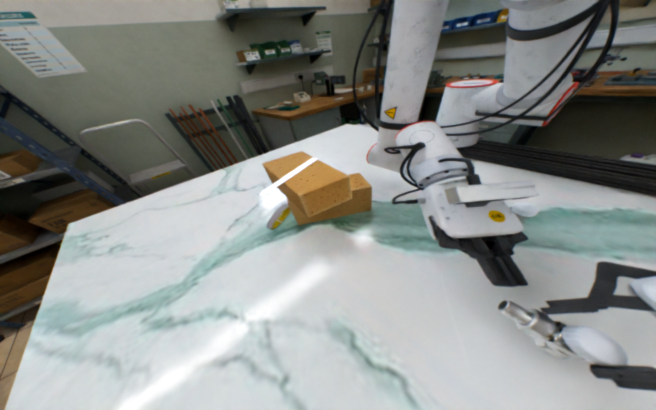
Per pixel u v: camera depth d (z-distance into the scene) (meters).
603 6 0.257
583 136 1.584
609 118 1.441
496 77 1.558
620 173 0.454
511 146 0.608
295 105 1.727
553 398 0.210
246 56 1.430
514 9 0.277
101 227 0.577
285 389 0.242
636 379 0.154
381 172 0.630
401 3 0.297
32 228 1.090
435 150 0.315
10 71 0.998
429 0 0.282
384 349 0.262
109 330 0.328
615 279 0.190
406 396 0.225
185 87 1.438
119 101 1.279
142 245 0.490
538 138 1.779
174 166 1.346
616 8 0.270
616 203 0.411
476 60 1.735
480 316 0.278
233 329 0.305
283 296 0.338
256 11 1.298
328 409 0.224
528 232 0.380
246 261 0.409
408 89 0.365
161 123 1.465
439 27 0.309
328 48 1.921
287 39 1.670
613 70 1.307
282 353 0.272
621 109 1.381
